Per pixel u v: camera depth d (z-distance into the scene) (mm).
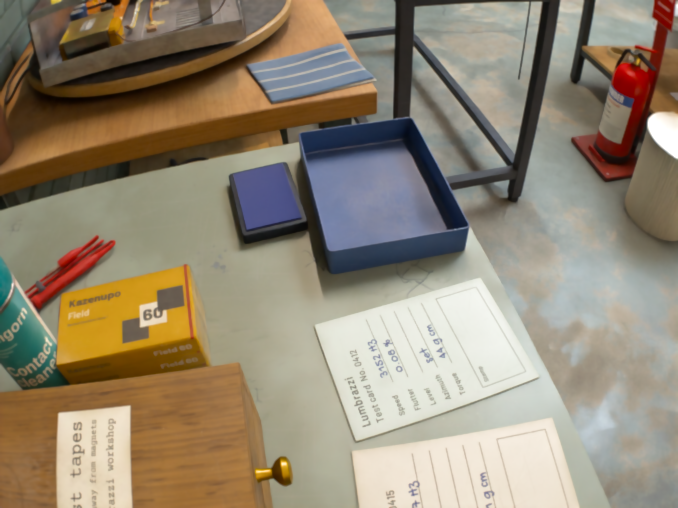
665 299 1483
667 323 1424
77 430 283
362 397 391
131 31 724
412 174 558
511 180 1731
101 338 366
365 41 2595
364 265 471
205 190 552
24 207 548
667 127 1531
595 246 1636
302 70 710
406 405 386
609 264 1584
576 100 2224
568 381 1322
